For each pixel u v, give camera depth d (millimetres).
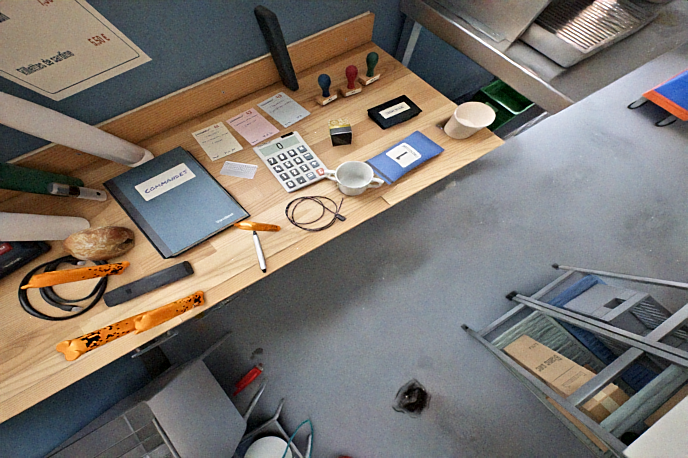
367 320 1054
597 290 905
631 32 362
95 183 396
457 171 1257
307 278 1105
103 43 273
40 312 340
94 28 257
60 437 628
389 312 1063
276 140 382
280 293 1087
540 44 363
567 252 1136
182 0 274
